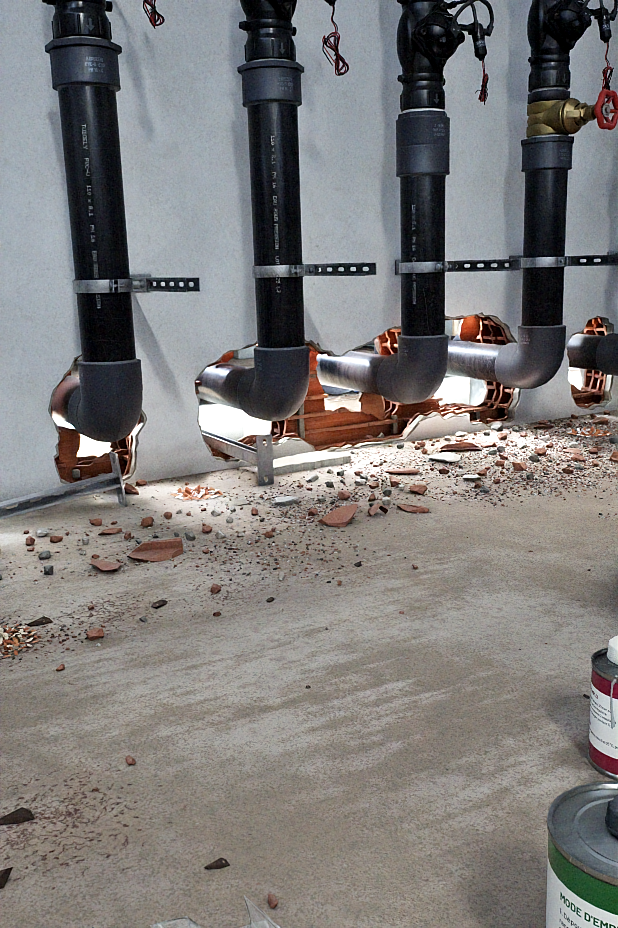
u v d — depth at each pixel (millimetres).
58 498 1911
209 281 2184
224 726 1016
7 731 1021
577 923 552
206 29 2073
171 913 727
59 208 1976
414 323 2238
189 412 2218
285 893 746
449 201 2505
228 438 2295
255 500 1984
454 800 866
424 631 1259
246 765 936
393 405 2678
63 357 2038
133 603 1395
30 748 983
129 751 970
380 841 808
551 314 2434
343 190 2328
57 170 1960
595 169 2762
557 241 2395
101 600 1413
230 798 879
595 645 1199
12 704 1084
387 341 2683
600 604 1338
